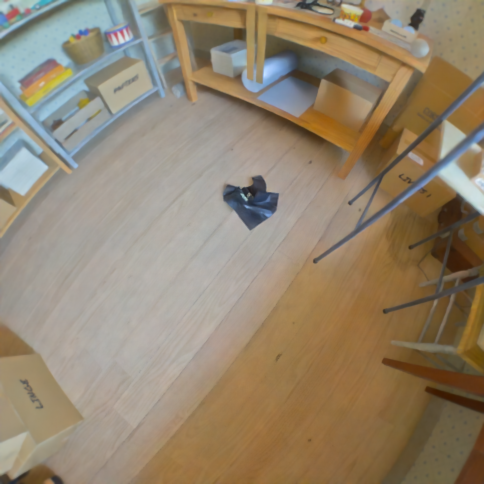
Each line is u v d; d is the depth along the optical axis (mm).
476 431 451
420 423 721
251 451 713
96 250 1028
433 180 919
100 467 613
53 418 567
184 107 1456
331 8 631
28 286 925
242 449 716
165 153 1274
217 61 1209
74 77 842
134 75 1194
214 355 874
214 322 928
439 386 782
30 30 596
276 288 991
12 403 455
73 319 886
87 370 801
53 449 547
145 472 636
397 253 1069
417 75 907
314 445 723
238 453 707
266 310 954
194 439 724
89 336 864
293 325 931
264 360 873
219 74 1293
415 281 1012
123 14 982
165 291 969
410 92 1024
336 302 971
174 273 1002
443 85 813
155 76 1311
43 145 931
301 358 877
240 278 1004
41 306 892
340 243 785
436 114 957
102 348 849
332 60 1185
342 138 1071
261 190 1084
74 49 774
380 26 603
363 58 605
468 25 500
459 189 353
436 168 353
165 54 1541
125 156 1269
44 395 625
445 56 707
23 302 888
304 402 803
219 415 775
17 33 547
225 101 1484
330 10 630
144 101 1503
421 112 1014
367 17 547
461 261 914
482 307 527
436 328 915
